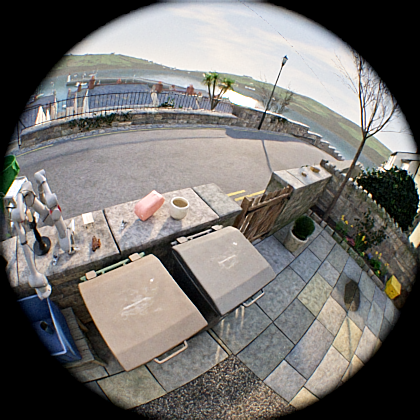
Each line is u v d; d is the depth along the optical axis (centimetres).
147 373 120.8
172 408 97.0
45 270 78.1
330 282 265.0
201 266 108.8
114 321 69.9
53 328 81.6
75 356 67.8
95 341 125.9
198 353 151.4
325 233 369.1
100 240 110.3
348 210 370.4
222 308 94.3
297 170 310.9
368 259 324.6
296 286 245.6
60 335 63.7
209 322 116.4
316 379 134.4
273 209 242.0
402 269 260.2
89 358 79.9
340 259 316.8
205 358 148.6
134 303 80.5
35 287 62.6
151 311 80.5
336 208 394.5
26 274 68.4
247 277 111.6
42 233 94.0
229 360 151.7
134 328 71.2
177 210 135.5
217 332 174.3
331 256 316.3
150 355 65.4
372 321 208.4
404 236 257.9
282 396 119.0
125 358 59.2
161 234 130.1
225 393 120.7
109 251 106.9
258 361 154.4
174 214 137.7
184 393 113.8
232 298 99.9
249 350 163.9
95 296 74.9
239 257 121.6
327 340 180.9
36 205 75.0
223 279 106.3
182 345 154.3
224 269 111.6
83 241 104.6
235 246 127.6
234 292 102.3
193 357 146.9
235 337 173.6
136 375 115.3
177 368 133.6
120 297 80.1
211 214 160.4
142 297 84.3
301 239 287.8
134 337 67.9
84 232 109.8
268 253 281.8
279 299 223.1
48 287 70.9
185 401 106.7
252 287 109.0
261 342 173.3
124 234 120.3
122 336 66.1
